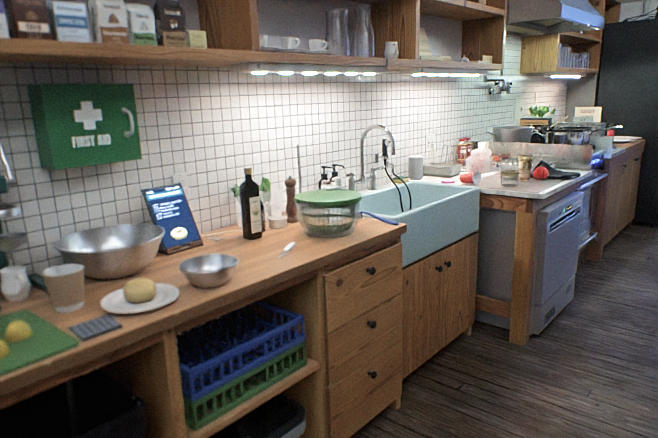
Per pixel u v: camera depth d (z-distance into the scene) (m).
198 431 1.561
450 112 3.696
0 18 1.303
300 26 2.448
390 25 2.749
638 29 5.075
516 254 2.913
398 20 2.712
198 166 2.124
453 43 3.583
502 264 3.086
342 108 2.774
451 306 2.855
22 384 1.102
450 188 3.021
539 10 3.347
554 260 3.059
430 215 2.511
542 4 3.328
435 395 2.542
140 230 1.839
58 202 1.721
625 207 4.991
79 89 1.619
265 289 1.621
